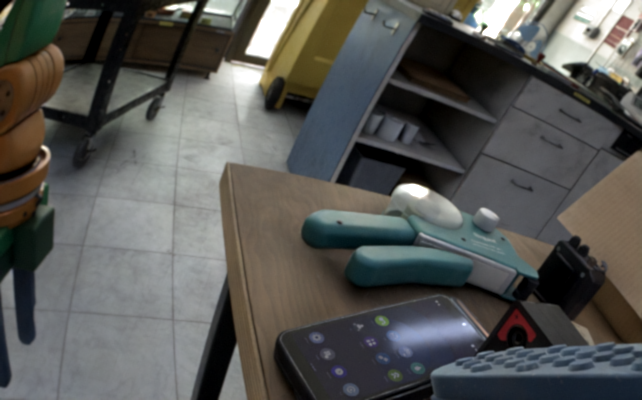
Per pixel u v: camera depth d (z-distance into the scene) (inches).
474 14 123.29
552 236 94.36
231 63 117.18
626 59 120.30
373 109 69.96
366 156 81.98
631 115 82.29
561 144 78.64
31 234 10.22
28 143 8.85
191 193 68.78
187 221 64.17
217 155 79.47
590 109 74.54
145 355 47.54
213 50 96.56
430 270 19.27
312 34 90.51
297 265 17.55
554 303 24.09
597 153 82.21
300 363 13.47
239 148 84.56
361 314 15.28
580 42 134.42
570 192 87.36
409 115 87.69
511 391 2.60
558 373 2.36
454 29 57.69
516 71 69.79
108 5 43.77
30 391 37.75
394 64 60.41
